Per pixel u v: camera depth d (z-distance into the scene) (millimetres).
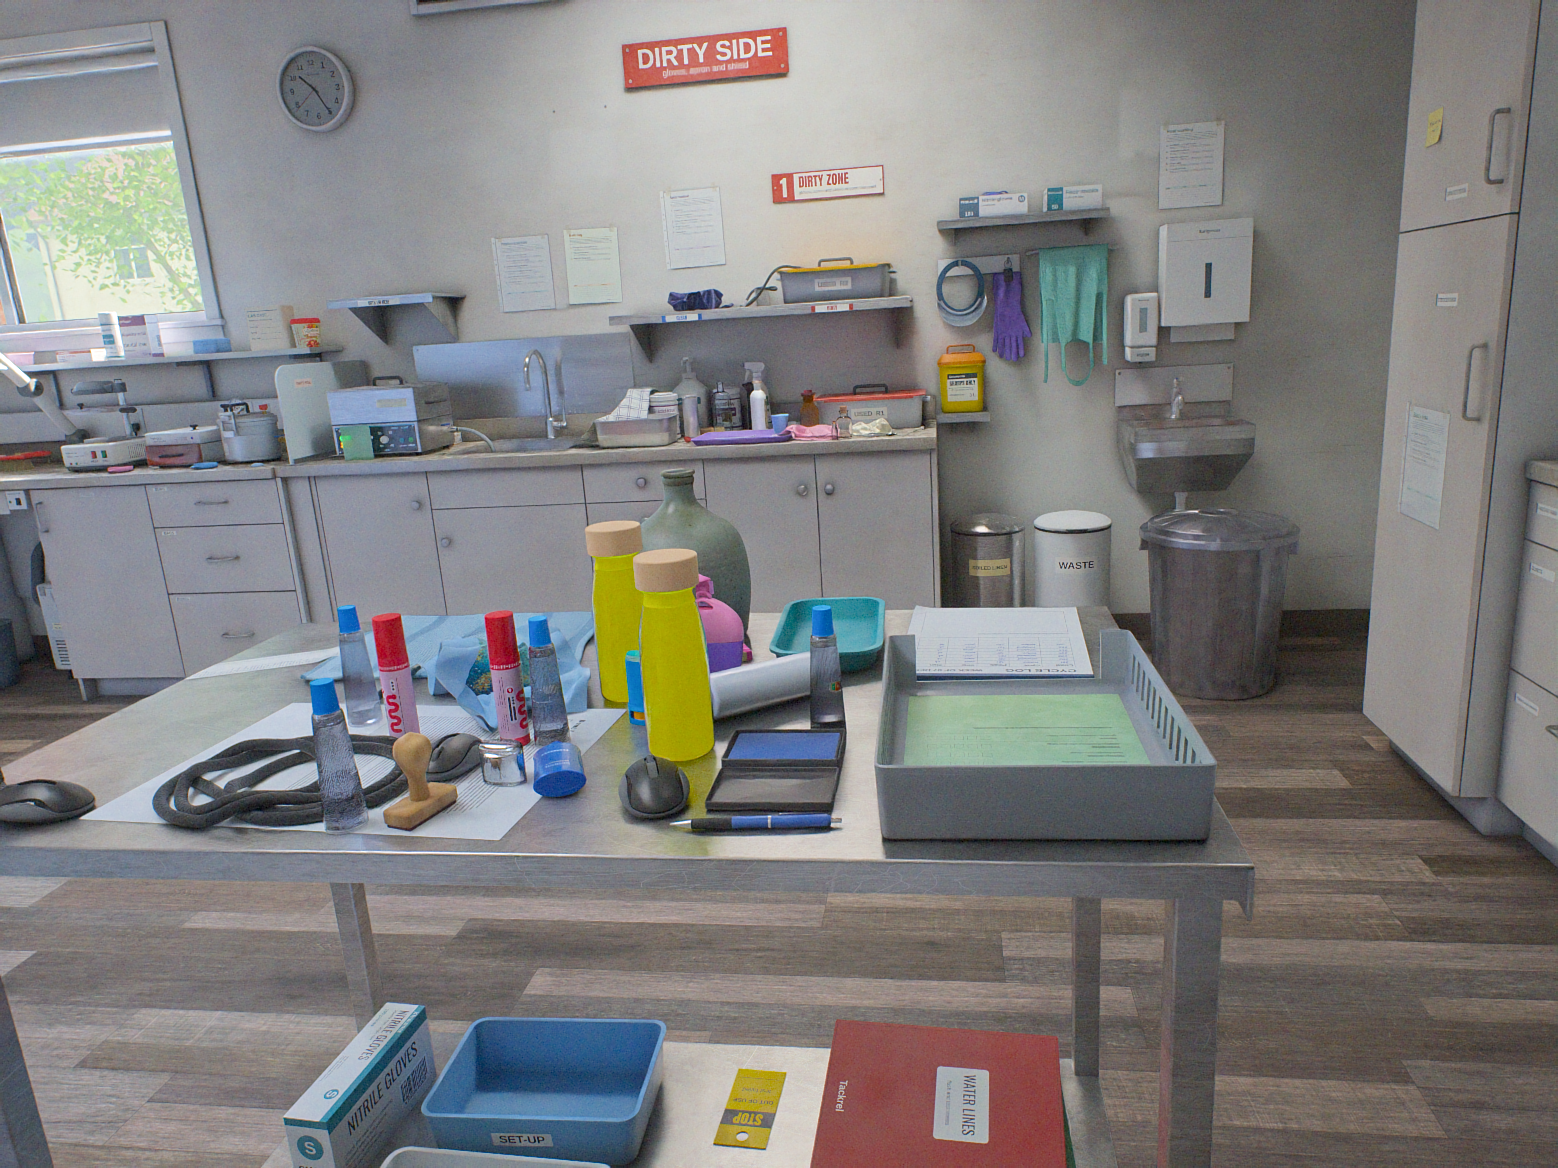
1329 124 3604
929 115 3776
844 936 2262
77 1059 2019
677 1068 1598
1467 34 2330
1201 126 3659
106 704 4141
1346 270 3710
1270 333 3797
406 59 3986
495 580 3841
